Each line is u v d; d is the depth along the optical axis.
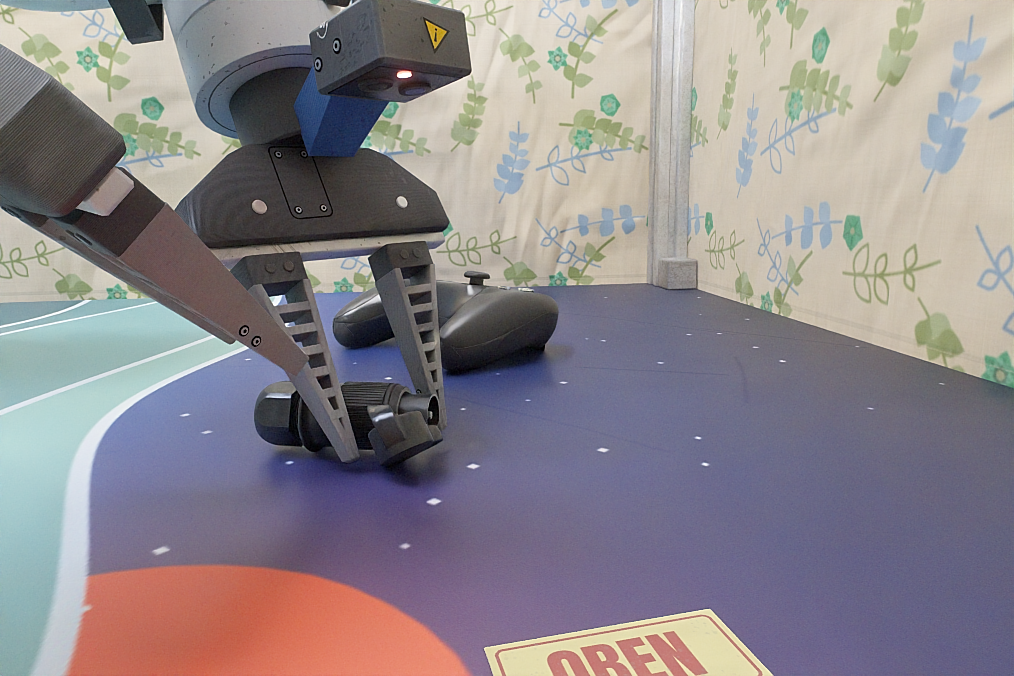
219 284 0.190
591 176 0.867
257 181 0.269
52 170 0.135
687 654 0.158
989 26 0.382
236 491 0.257
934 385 0.383
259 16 0.271
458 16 0.245
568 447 0.297
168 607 0.183
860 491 0.246
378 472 0.273
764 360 0.451
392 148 0.839
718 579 0.191
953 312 0.416
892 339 0.473
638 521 0.226
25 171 0.132
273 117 0.279
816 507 0.234
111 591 0.191
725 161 0.734
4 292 0.829
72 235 0.167
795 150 0.591
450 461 0.283
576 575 0.194
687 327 0.575
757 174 0.662
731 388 0.385
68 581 0.196
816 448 0.290
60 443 0.315
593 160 0.863
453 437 0.313
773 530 0.218
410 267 0.312
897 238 0.464
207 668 0.158
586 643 0.163
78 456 0.298
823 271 0.555
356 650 0.163
